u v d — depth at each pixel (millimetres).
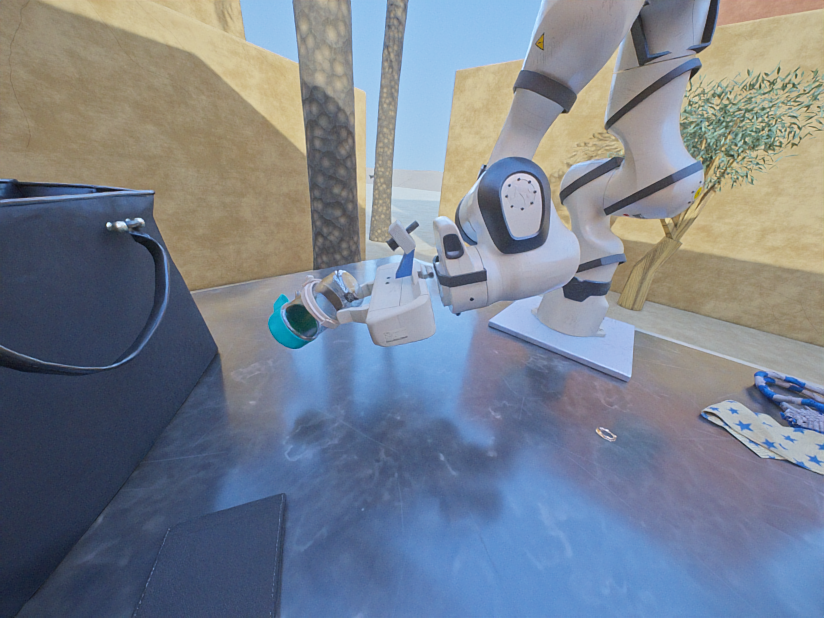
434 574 231
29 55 1603
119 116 1935
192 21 2040
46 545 204
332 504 272
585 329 638
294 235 3242
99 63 1795
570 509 292
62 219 236
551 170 4167
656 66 407
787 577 256
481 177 312
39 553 200
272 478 288
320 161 2024
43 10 1587
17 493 190
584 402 454
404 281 360
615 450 369
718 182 2763
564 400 454
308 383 423
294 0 1687
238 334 528
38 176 1770
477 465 327
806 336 3081
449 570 235
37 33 1598
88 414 239
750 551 273
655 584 241
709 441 405
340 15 1714
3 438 186
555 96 335
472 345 583
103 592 202
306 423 356
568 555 254
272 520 243
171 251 2422
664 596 234
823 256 2847
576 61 306
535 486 311
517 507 288
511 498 296
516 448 355
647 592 235
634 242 3797
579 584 235
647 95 424
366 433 352
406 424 371
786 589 248
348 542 245
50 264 224
